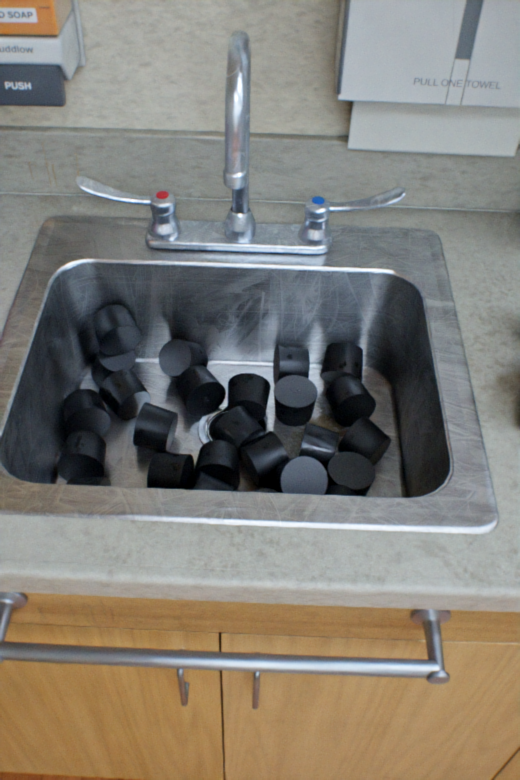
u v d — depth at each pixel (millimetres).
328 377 1095
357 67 893
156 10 950
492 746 1145
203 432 1051
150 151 1076
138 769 1286
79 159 1088
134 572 719
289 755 1202
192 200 1127
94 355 1129
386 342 1094
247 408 1034
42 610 855
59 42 887
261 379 1044
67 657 780
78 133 1060
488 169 1078
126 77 1016
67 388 1064
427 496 782
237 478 959
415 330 1015
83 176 1000
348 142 1032
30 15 863
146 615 854
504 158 1064
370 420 1006
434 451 878
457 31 857
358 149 1039
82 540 740
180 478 935
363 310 1069
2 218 1089
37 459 939
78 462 960
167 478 940
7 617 810
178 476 936
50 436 989
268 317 1083
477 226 1099
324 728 1105
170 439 1018
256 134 1064
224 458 954
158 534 747
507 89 905
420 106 988
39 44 888
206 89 1025
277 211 1112
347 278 1033
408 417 1013
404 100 921
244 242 1032
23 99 930
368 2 838
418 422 960
